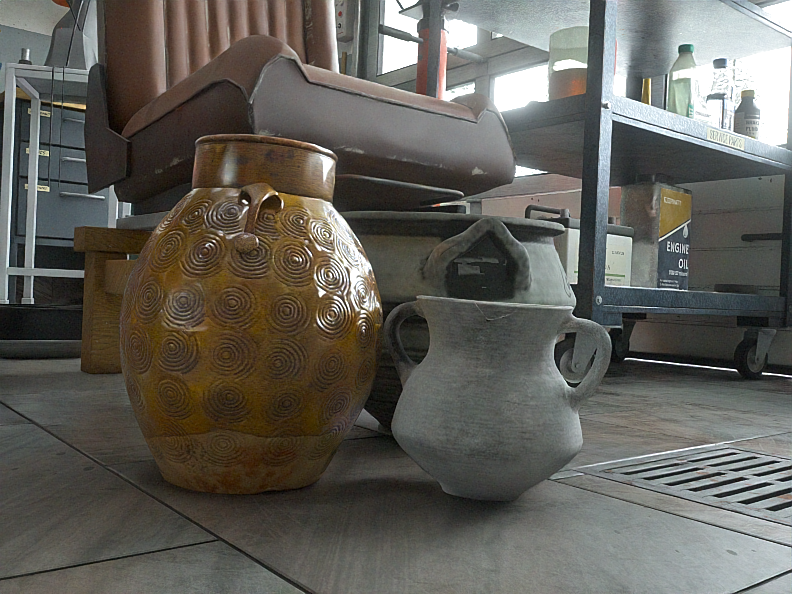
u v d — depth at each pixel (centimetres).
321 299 61.7
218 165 65.2
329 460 68.9
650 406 130.5
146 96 142.4
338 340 62.5
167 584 44.4
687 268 184.7
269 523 56.8
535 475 62.6
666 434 103.4
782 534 59.6
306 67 110.1
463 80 297.9
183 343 59.6
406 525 57.7
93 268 141.0
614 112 144.9
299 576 46.6
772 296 186.2
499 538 55.6
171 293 60.4
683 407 131.2
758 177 206.7
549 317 63.2
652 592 46.5
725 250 213.3
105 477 67.9
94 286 140.8
